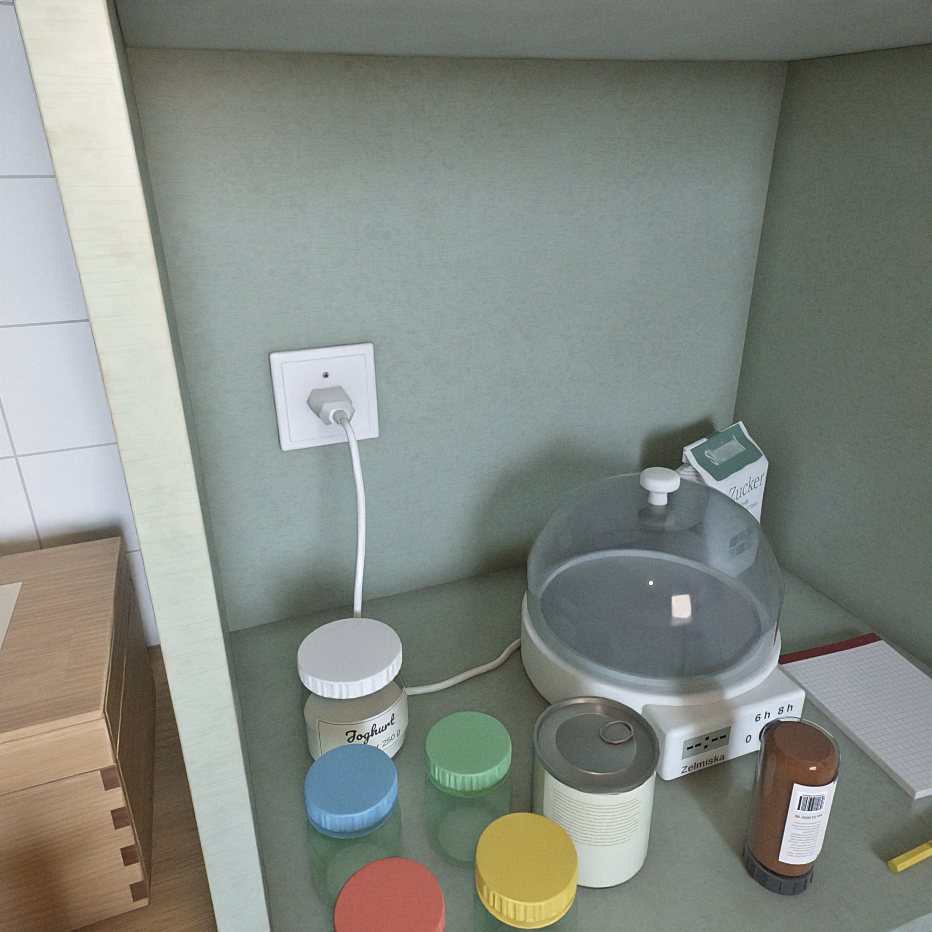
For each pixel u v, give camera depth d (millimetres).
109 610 484
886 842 499
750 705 539
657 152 682
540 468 767
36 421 582
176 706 240
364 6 337
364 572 737
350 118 578
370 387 657
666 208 707
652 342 759
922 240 600
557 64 620
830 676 633
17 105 506
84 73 171
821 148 675
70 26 167
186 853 494
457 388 698
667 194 702
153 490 211
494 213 647
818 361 713
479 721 487
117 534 637
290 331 622
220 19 379
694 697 538
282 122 562
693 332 773
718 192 721
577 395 750
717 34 466
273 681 643
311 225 596
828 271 687
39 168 523
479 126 615
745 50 577
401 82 581
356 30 420
